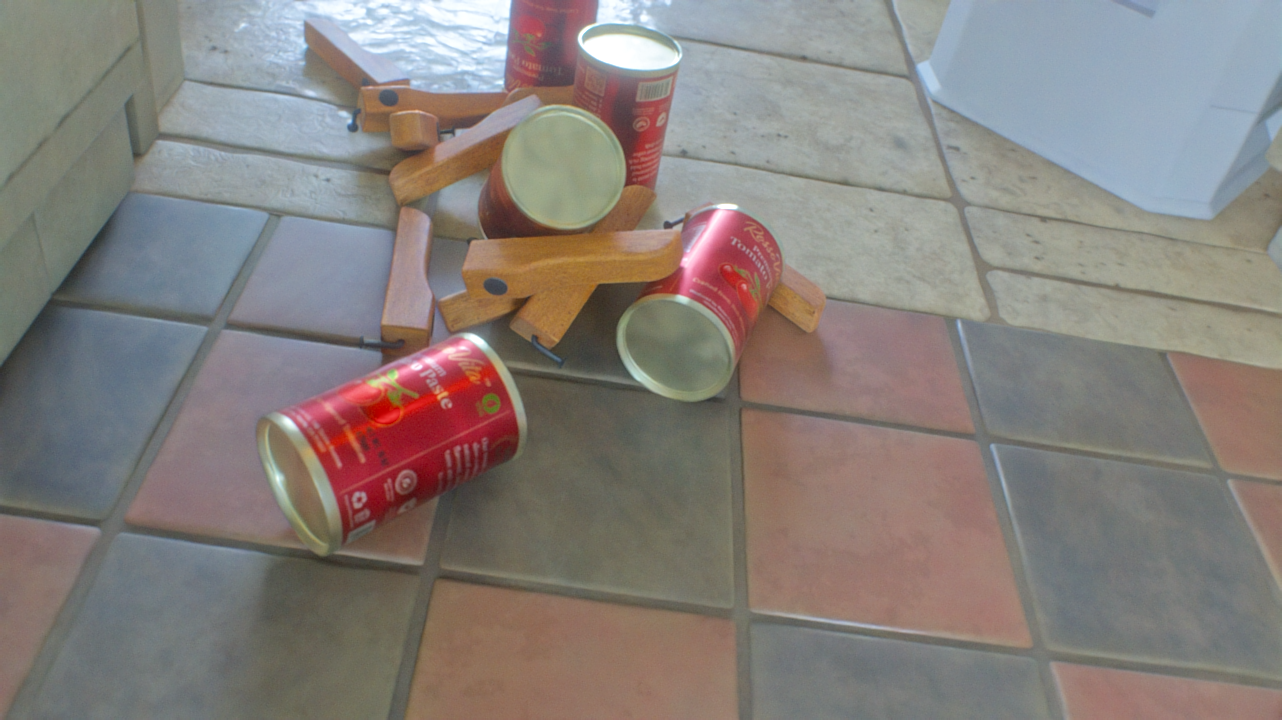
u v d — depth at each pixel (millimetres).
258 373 625
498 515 574
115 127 681
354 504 503
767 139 920
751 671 524
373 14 991
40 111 549
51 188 573
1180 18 856
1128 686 548
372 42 949
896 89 1032
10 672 466
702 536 583
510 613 528
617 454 619
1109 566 608
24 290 596
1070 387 726
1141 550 621
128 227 707
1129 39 889
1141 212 923
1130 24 884
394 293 659
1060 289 815
